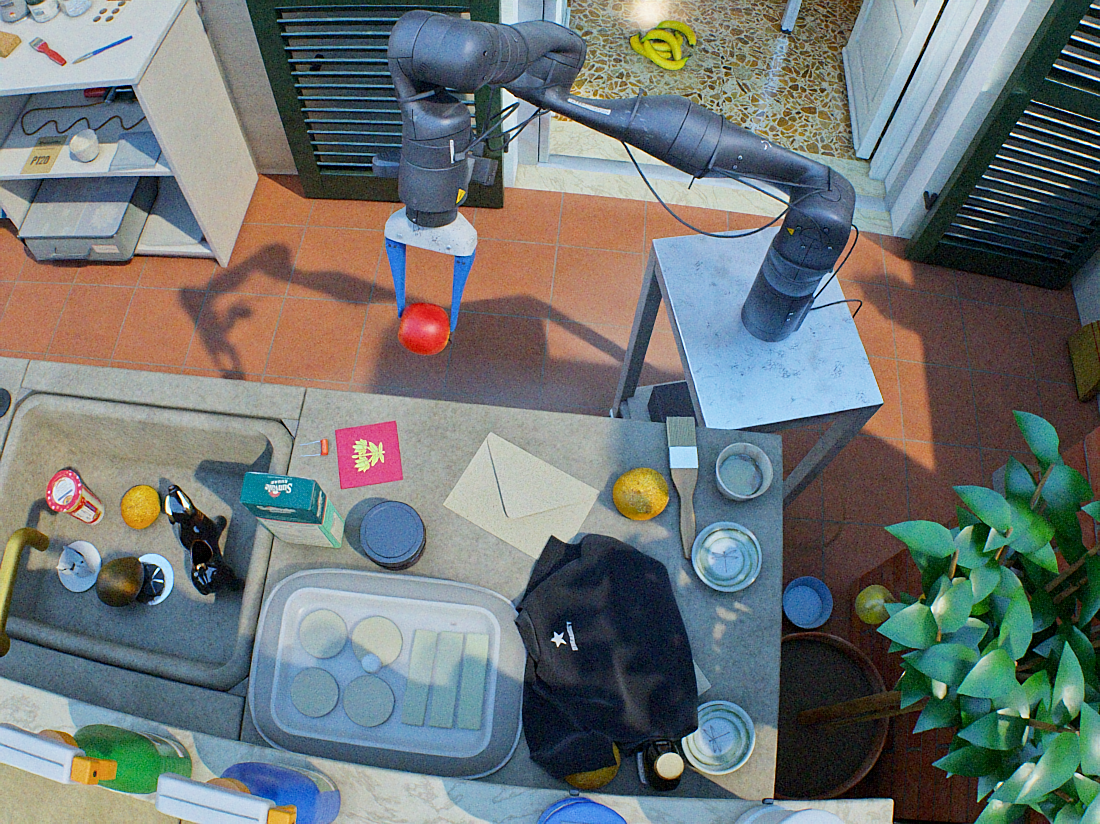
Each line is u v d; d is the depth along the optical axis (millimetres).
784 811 555
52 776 401
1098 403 2176
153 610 1186
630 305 2246
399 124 2060
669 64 2624
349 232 2323
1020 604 618
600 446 1145
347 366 2143
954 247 2244
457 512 1098
